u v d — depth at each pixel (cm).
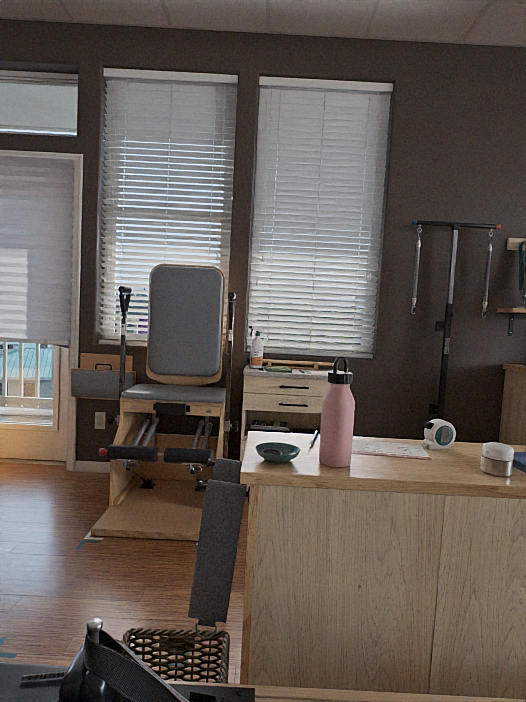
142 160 311.5
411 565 95.5
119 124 308.1
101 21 294.5
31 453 332.9
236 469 116.0
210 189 312.4
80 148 302.4
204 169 311.1
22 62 300.6
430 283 308.0
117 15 287.6
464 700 82.6
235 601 183.3
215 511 100.1
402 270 307.5
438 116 300.2
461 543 95.1
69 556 209.6
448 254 306.6
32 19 295.5
